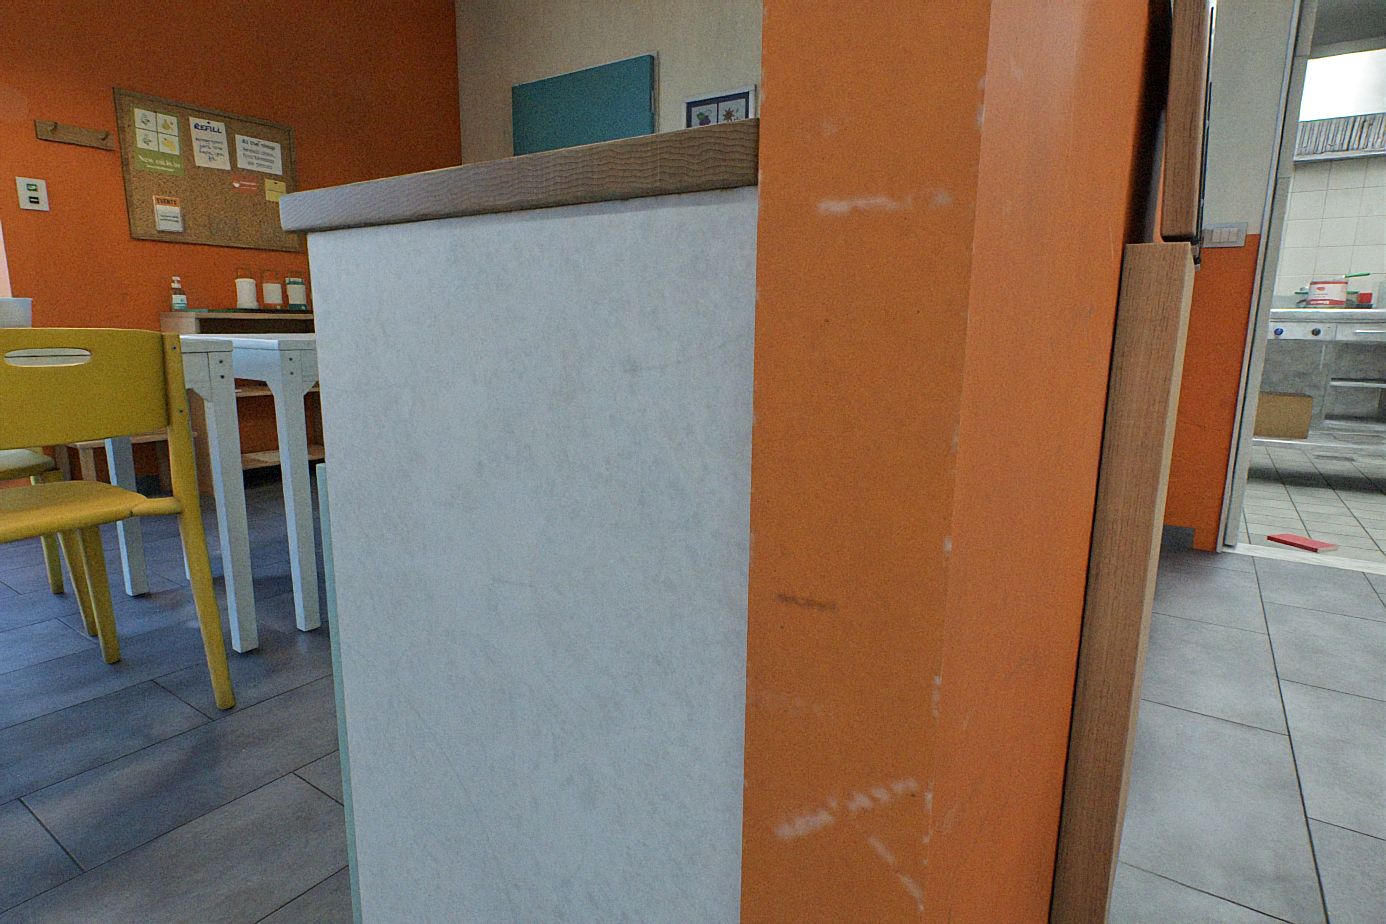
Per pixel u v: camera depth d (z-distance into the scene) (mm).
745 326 378
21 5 2895
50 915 1004
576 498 464
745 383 383
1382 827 1213
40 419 1216
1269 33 2418
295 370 1809
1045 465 510
